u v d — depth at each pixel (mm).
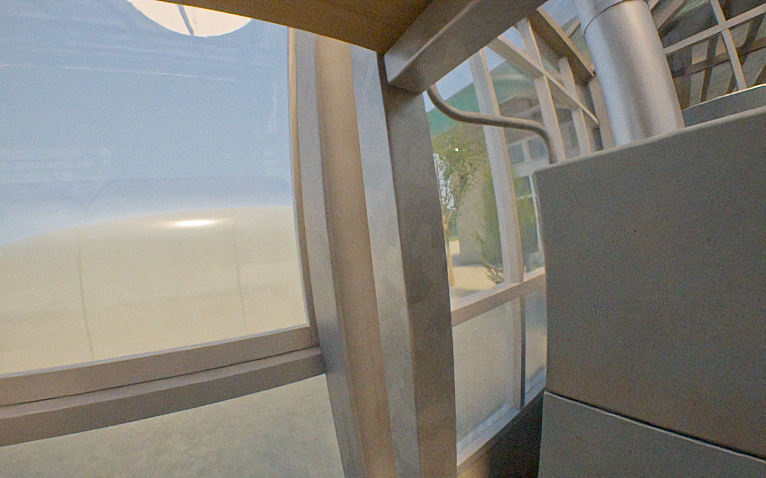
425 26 90
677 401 215
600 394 294
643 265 252
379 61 118
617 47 312
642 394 248
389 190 120
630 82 308
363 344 375
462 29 82
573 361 332
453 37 86
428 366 120
